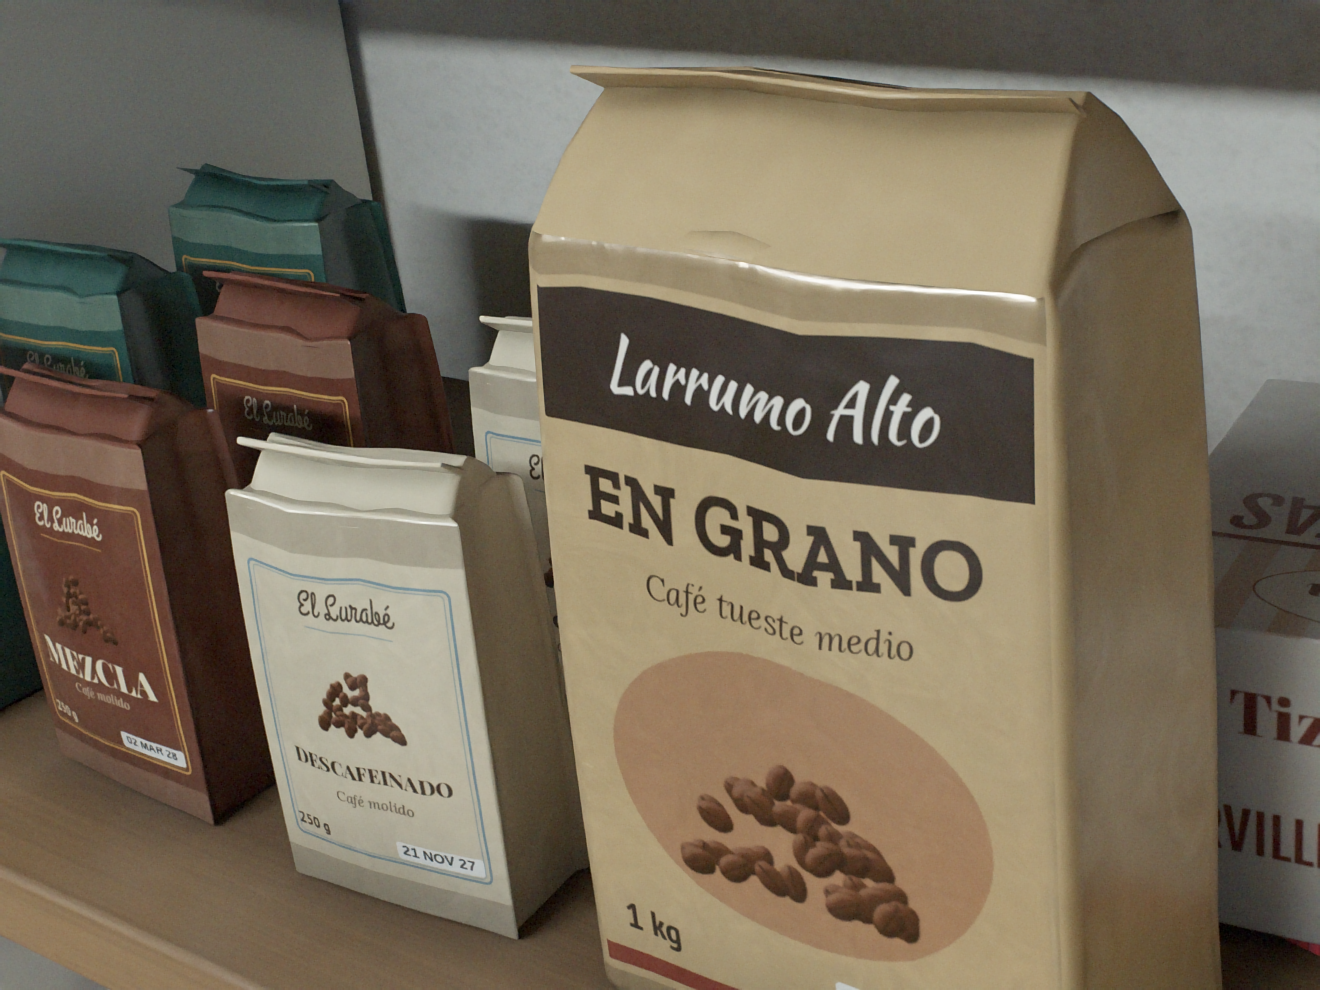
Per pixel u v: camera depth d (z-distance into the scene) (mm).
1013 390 419
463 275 999
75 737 709
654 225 468
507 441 658
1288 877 551
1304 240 733
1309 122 716
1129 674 464
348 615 580
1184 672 484
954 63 791
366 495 573
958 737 455
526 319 656
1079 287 421
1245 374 768
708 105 469
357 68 988
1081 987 470
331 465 583
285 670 603
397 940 607
